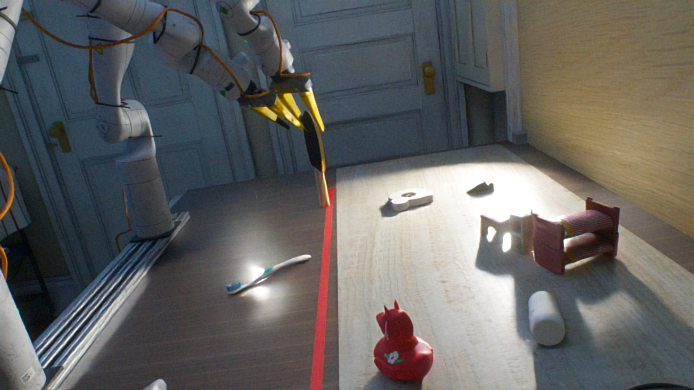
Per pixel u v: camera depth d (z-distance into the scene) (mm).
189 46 958
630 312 691
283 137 2308
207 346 775
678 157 872
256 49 1049
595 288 763
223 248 1155
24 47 2159
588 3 1099
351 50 2219
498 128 2289
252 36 1025
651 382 561
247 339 778
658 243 866
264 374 688
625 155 1047
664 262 802
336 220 1218
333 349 720
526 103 1582
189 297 944
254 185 1642
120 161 1174
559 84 1317
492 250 938
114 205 2411
